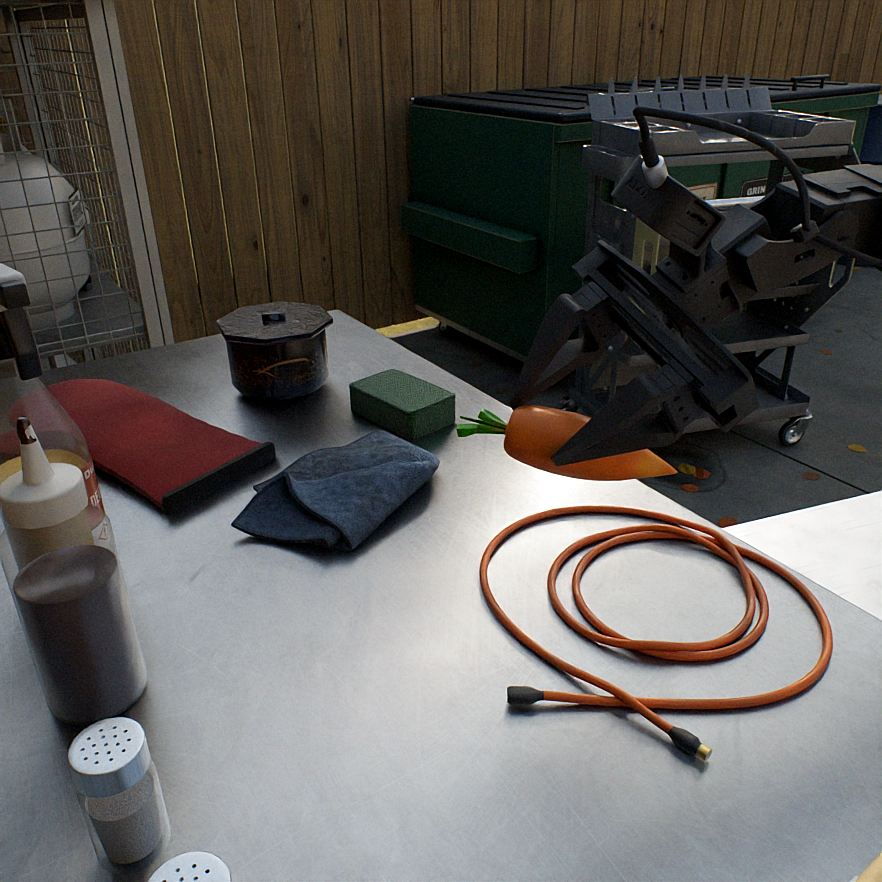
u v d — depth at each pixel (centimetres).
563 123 261.4
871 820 45.1
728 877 42.3
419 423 86.4
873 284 433.0
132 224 167.9
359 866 43.2
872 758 48.9
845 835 44.3
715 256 46.3
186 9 279.0
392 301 370.9
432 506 75.1
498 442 86.3
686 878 42.3
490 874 42.7
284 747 50.4
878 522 93.5
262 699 54.0
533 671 55.9
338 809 46.4
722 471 258.3
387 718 52.3
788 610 61.1
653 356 50.9
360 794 47.2
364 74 322.6
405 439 87.3
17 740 51.3
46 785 48.2
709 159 220.4
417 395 88.9
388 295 368.1
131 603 63.3
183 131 293.5
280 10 296.0
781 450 270.0
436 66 338.3
